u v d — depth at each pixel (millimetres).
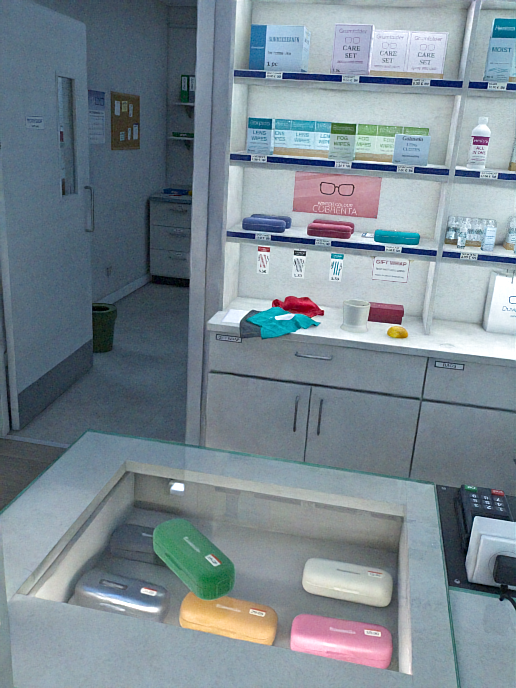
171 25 6309
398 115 2375
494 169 2304
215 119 2526
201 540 978
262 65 2230
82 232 3869
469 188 2403
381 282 2577
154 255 6447
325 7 2315
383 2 2212
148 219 6456
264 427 2426
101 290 5551
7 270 3066
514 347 2274
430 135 2374
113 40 5192
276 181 2539
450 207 2437
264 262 2600
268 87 2438
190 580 922
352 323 2324
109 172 5421
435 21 2258
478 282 2500
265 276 2667
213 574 907
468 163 2195
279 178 2533
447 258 2261
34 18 3053
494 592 978
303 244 2342
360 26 2119
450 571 1020
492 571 971
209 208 2640
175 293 6276
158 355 4567
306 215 2556
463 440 2281
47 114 3280
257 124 2280
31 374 3406
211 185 2609
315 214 2548
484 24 2231
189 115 6535
